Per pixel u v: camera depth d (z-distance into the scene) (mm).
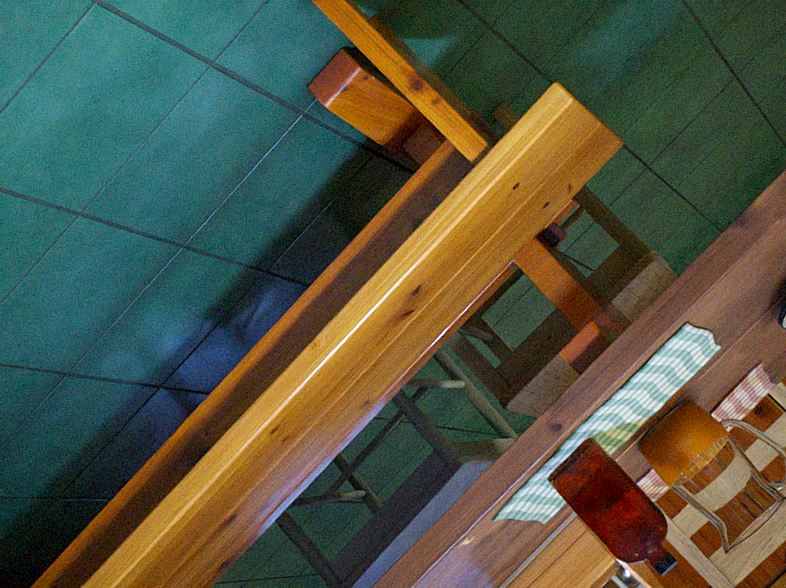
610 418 2268
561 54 3147
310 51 2499
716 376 2559
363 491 3697
